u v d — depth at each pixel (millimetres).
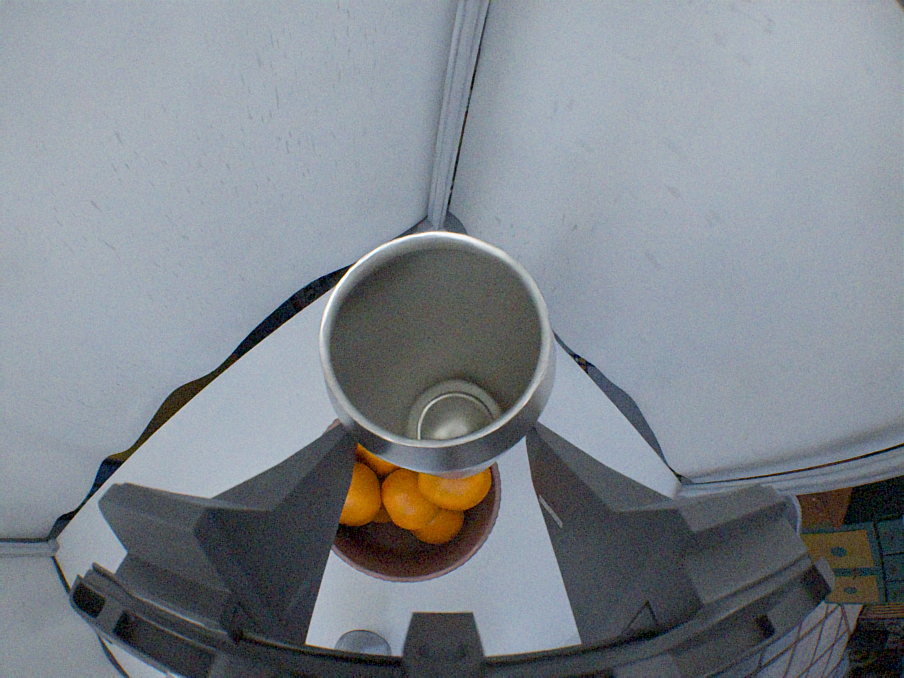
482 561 410
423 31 268
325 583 372
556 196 395
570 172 356
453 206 572
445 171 447
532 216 445
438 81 343
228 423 425
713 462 397
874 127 85
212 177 252
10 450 172
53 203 129
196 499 53
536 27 244
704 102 185
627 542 60
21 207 103
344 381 122
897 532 471
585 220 369
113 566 301
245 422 430
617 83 243
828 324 197
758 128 165
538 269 508
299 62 220
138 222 215
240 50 177
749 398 312
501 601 391
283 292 479
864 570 646
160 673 244
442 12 257
